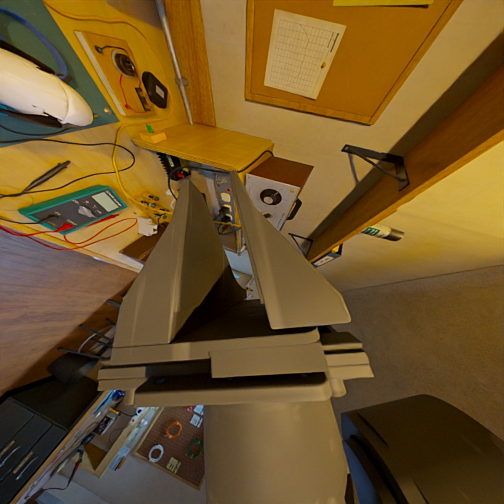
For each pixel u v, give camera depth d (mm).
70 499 1238
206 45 371
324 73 340
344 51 307
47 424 1125
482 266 692
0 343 1049
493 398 543
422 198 518
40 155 293
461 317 731
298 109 409
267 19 304
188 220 58
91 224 420
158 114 437
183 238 53
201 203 73
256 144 463
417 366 786
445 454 58
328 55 317
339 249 645
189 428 1520
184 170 576
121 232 516
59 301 1247
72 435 1097
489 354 601
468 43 263
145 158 466
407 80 318
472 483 52
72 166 338
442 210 531
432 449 60
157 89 385
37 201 319
